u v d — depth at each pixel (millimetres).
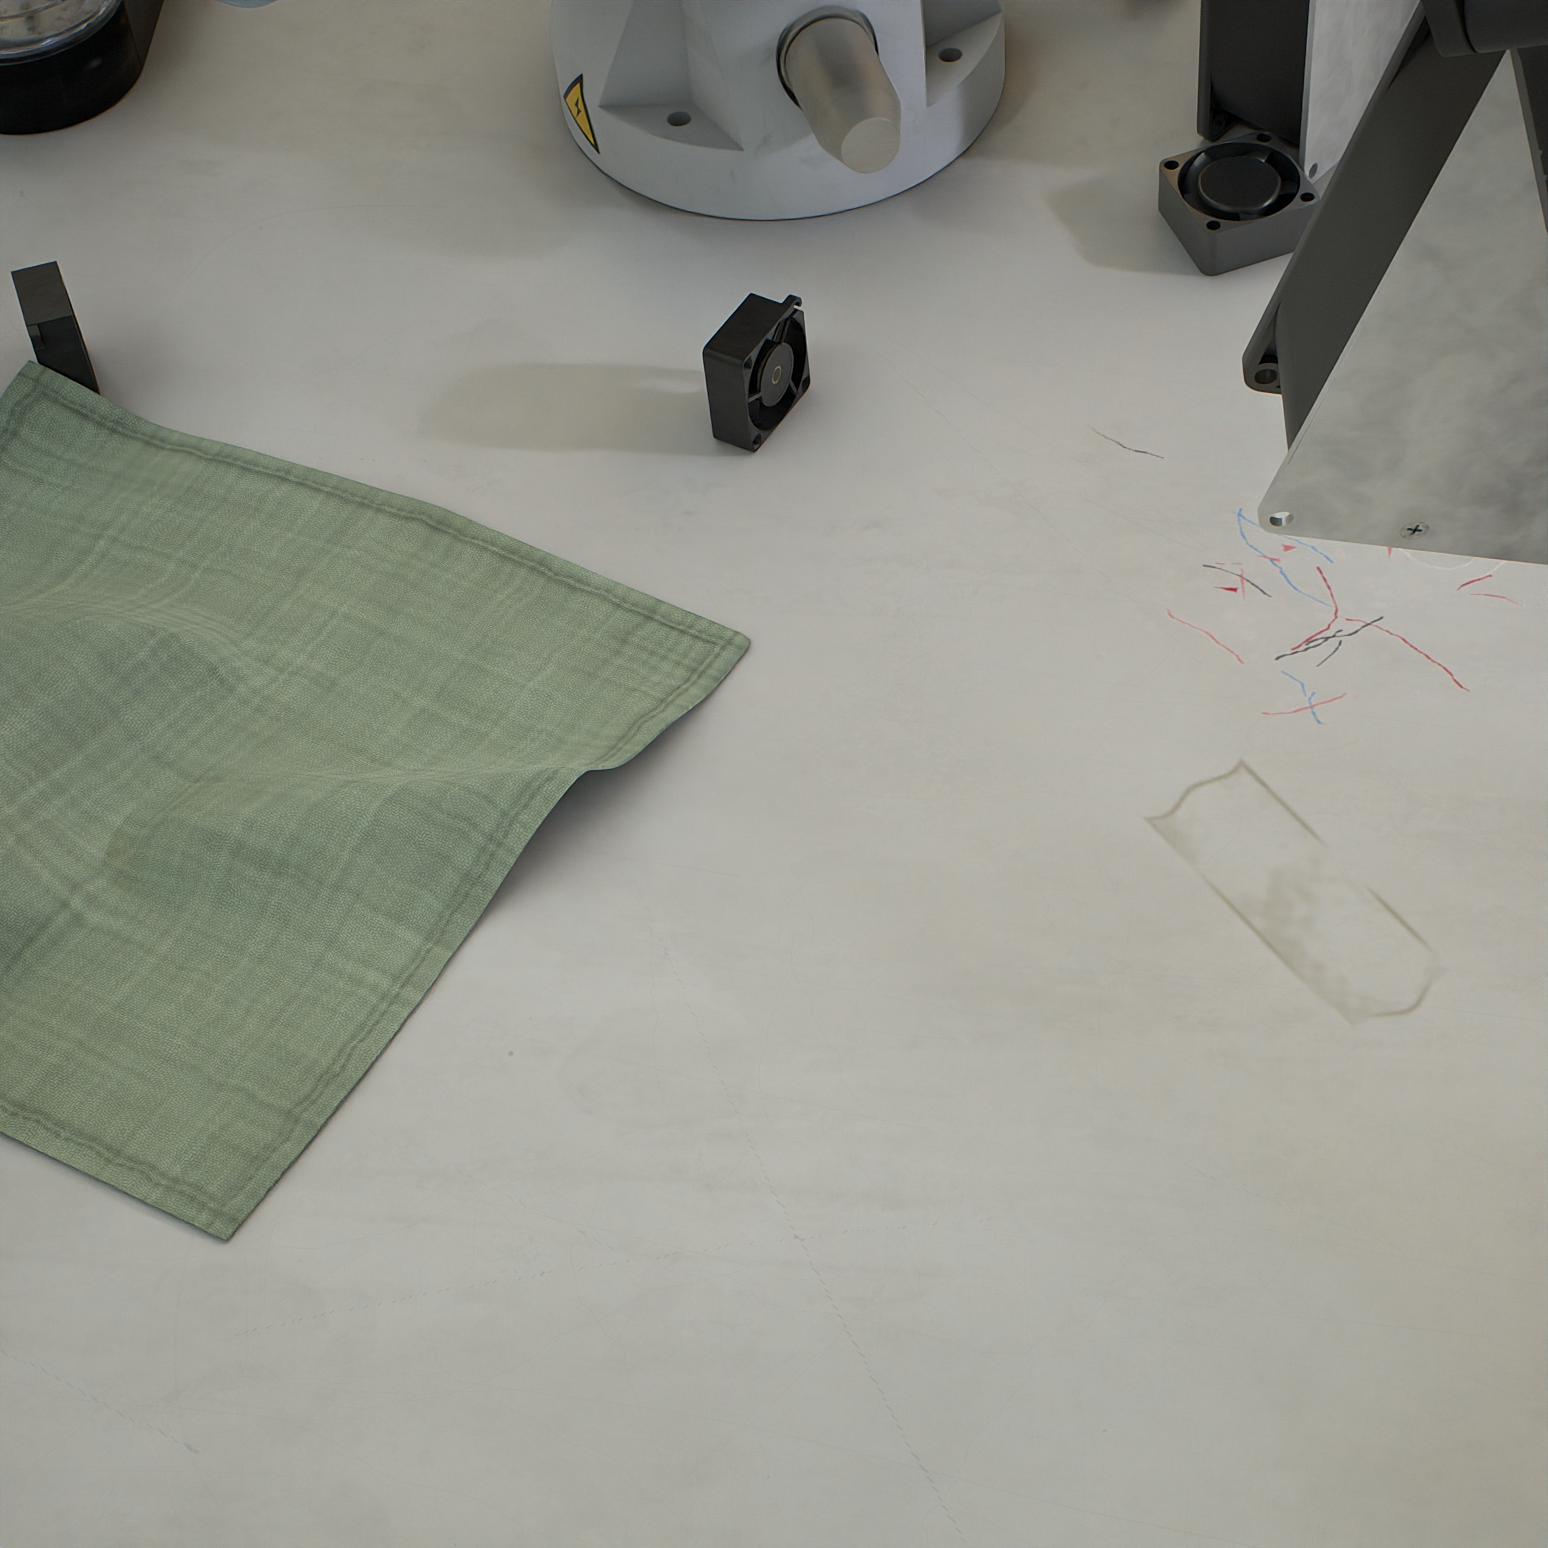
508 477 791
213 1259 654
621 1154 666
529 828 705
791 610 759
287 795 709
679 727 738
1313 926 695
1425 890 700
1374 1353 630
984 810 719
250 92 886
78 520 784
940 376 807
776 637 754
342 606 762
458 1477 621
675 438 797
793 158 829
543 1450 624
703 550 773
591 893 709
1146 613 754
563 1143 668
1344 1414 621
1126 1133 664
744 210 843
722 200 841
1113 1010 684
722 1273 647
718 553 772
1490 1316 634
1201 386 801
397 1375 635
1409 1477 613
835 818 719
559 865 714
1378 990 684
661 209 850
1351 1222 648
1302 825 713
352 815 704
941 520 776
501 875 705
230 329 827
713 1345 637
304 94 885
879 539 773
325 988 694
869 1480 617
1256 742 728
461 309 829
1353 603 753
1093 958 692
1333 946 692
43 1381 638
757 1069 678
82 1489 623
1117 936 696
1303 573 760
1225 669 742
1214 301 819
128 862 716
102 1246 657
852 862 711
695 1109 672
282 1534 615
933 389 804
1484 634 746
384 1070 681
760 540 774
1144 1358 631
